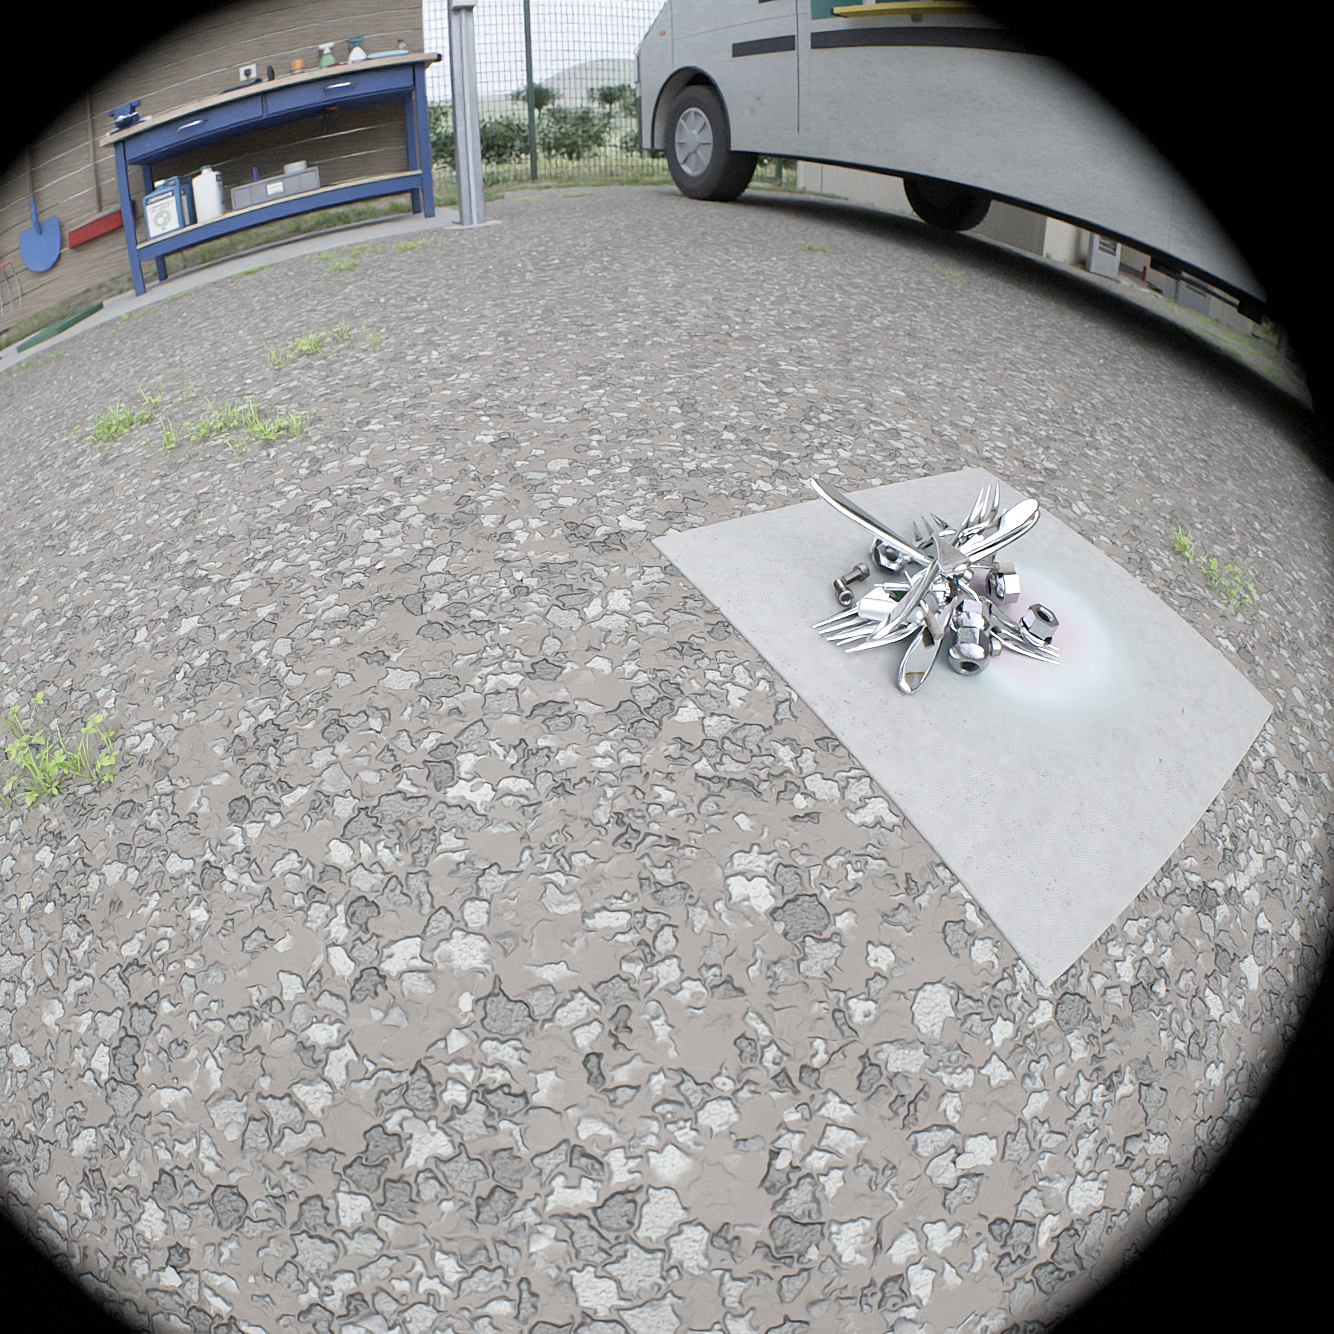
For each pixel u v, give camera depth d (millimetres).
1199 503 541
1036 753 302
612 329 831
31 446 785
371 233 2267
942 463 542
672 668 358
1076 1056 194
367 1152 190
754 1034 221
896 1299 141
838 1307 143
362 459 560
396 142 2661
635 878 271
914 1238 157
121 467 630
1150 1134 159
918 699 332
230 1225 162
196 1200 167
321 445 593
